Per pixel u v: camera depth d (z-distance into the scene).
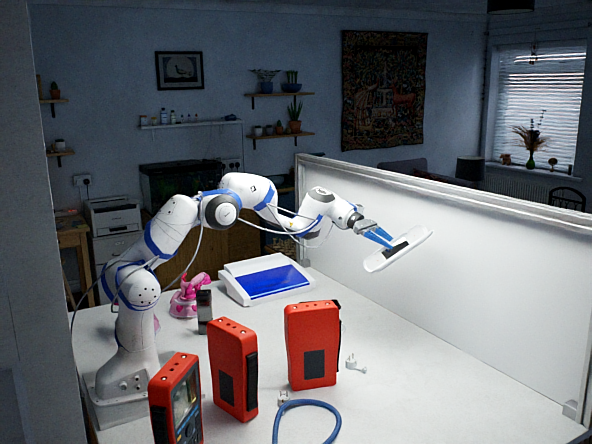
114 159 4.608
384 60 5.730
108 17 4.342
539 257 1.453
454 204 1.705
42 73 4.194
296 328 1.503
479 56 6.426
